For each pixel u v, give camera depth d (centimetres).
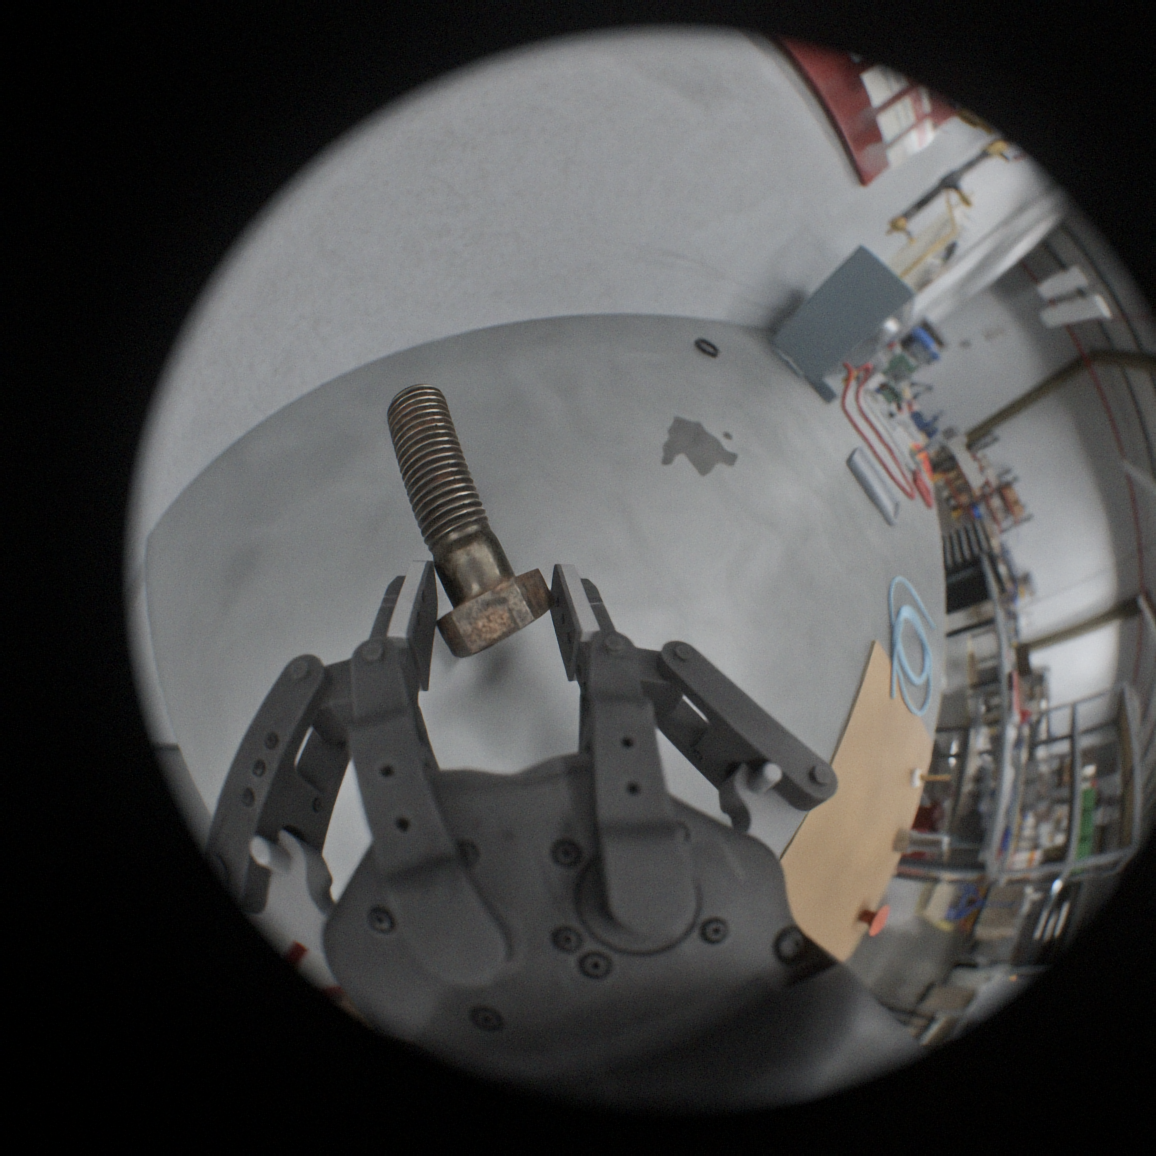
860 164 13.6
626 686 6.8
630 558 19.4
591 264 22.2
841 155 12.7
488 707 12.6
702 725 8.7
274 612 7.6
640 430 24.2
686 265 29.6
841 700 24.4
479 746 11.7
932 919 119.5
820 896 15.5
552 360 22.6
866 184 18.2
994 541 517.6
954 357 509.3
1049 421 384.1
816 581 28.2
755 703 7.5
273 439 8.6
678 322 37.2
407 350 15.9
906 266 57.2
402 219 6.4
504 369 19.9
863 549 36.4
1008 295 278.9
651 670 8.1
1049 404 360.4
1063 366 265.2
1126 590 289.7
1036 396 358.7
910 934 109.8
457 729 11.5
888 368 199.5
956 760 227.8
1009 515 608.9
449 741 11.0
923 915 124.9
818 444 41.7
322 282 5.6
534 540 16.8
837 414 55.1
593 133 7.2
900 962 89.9
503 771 11.7
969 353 470.8
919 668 35.1
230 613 5.4
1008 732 79.3
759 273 38.7
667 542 21.3
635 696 6.6
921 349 187.9
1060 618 555.7
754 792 5.9
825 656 25.2
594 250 20.5
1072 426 327.1
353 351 12.4
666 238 23.3
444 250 11.3
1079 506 398.4
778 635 23.2
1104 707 389.8
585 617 8.5
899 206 25.4
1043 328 254.3
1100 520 343.2
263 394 7.0
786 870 15.5
